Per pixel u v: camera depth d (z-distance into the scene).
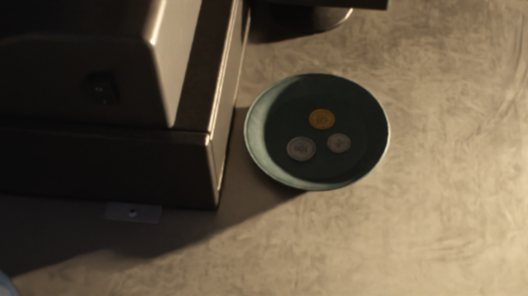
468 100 0.779
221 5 0.713
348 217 0.712
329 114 0.767
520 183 0.726
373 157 0.732
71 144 0.651
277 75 0.803
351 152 0.745
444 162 0.741
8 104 0.635
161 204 0.718
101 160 0.666
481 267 0.681
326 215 0.713
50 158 0.673
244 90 0.793
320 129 0.758
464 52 0.813
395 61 0.809
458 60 0.807
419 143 0.753
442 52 0.813
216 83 0.665
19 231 0.713
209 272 0.686
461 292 0.669
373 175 0.735
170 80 0.617
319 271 0.683
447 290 0.671
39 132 0.643
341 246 0.696
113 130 0.641
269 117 0.769
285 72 0.805
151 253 0.697
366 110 0.766
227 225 0.710
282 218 0.713
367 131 0.757
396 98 0.783
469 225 0.704
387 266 0.684
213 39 0.691
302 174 0.733
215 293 0.675
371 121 0.759
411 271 0.681
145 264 0.692
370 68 0.804
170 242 0.703
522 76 0.794
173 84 0.629
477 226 0.703
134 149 0.646
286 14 0.838
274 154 0.746
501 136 0.755
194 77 0.669
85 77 0.593
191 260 0.693
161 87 0.596
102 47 0.562
